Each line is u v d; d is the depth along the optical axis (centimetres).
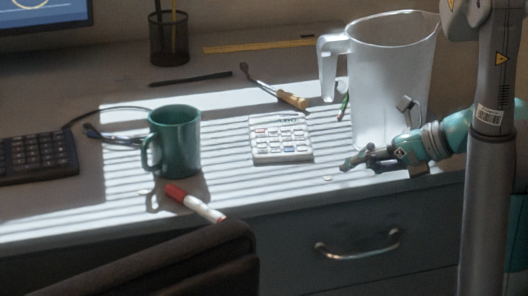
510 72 95.9
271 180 142.8
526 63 215.0
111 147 152.0
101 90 173.8
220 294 84.5
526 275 119.2
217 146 153.2
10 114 163.0
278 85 177.7
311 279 146.6
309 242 144.3
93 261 214.0
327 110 167.5
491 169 98.8
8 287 208.7
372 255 143.5
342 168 141.0
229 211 135.4
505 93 96.5
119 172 144.1
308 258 145.2
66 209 133.4
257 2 207.8
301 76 182.2
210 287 83.4
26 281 209.8
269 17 209.9
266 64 187.7
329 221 144.3
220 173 144.6
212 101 170.1
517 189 107.6
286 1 210.1
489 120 97.5
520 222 112.0
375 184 142.7
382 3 218.6
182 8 202.2
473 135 98.8
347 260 147.9
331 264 147.0
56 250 191.2
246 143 154.5
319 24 211.2
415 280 153.9
